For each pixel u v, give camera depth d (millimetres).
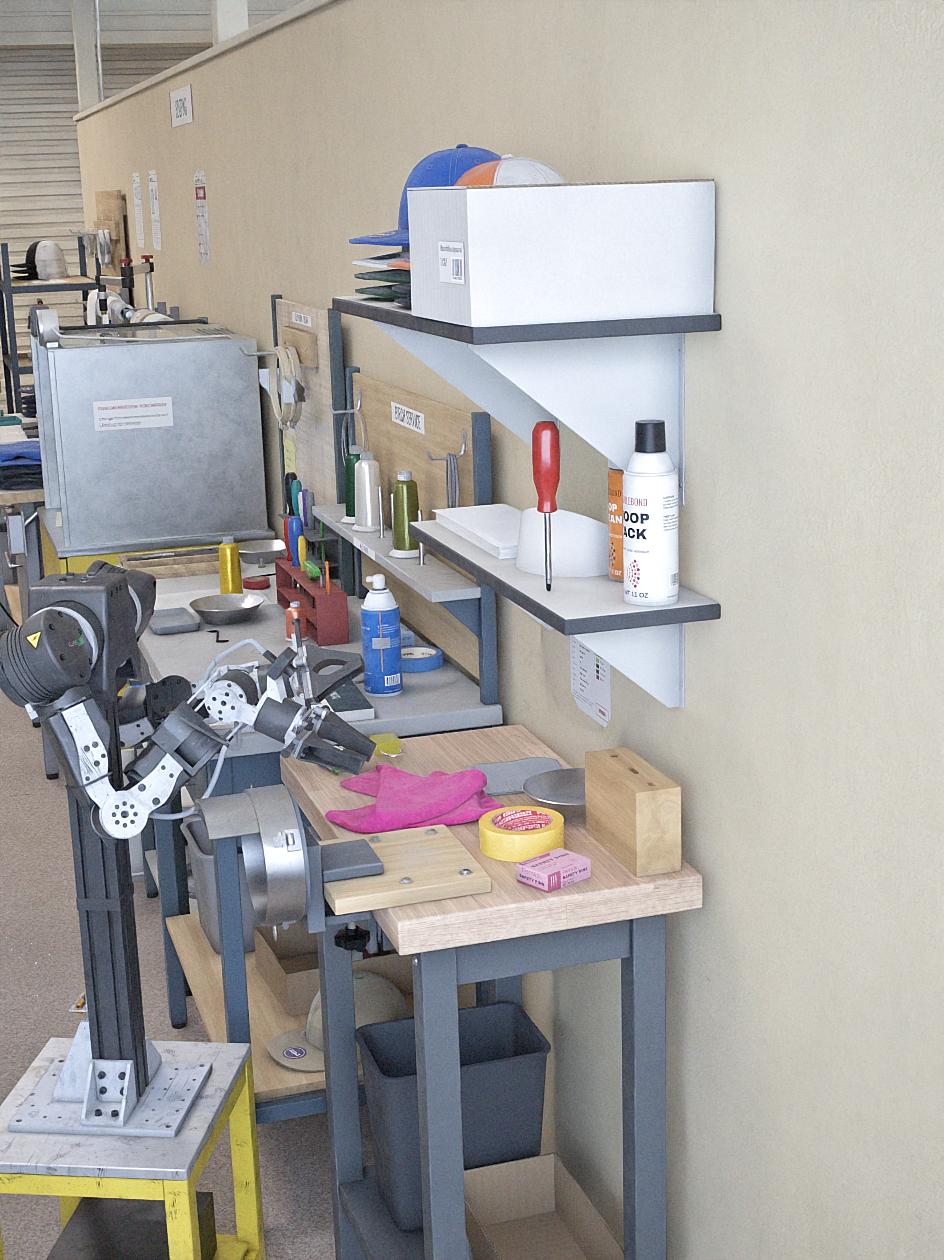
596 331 1991
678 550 2123
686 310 2026
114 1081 2510
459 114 2887
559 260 1965
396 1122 2624
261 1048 3153
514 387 2564
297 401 3936
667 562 2102
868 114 1686
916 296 1639
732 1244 2285
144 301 6920
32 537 5284
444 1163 2210
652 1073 2273
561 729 2719
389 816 2359
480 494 2844
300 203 4085
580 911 2147
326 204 3840
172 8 10383
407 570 3021
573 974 2784
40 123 10663
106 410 4537
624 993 2269
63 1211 2790
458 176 2401
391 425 3348
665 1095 2286
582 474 2519
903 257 1654
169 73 5647
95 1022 2497
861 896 1860
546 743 2794
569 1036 2835
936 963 1728
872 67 1670
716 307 2047
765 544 1990
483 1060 2833
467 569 2410
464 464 2924
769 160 1886
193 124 5395
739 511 2045
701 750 2219
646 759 2398
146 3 10334
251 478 4690
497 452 2880
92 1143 2439
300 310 4014
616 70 2253
